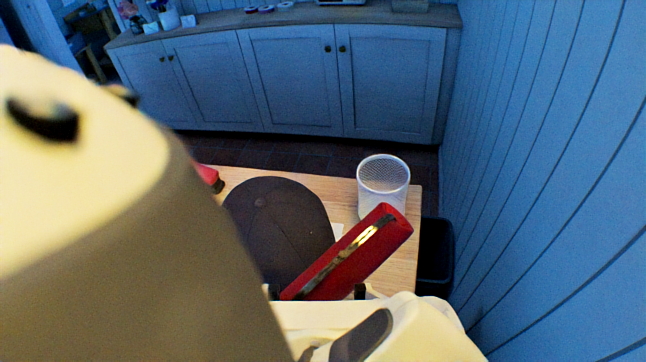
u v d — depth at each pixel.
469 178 1.018
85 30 3.003
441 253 1.232
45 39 2.108
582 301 0.290
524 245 0.498
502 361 0.486
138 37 1.664
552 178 0.417
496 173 0.717
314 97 1.764
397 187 0.538
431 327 0.104
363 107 1.738
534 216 0.472
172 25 1.606
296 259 0.408
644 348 0.166
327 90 1.697
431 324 0.104
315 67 1.609
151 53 1.740
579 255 0.316
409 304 0.109
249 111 1.948
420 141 1.810
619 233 0.241
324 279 0.252
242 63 1.675
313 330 0.172
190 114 2.085
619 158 0.251
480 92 0.926
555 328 0.338
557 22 0.385
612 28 0.244
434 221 1.210
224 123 2.082
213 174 0.595
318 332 0.170
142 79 1.926
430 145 1.835
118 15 1.832
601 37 0.270
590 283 0.281
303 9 1.491
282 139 2.151
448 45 1.340
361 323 0.120
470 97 1.081
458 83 1.356
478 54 0.957
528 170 0.517
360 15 1.345
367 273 0.287
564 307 0.328
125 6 1.503
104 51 3.399
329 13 1.403
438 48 1.350
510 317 0.500
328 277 0.254
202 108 2.026
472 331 0.715
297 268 0.409
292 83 1.722
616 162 0.256
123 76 1.926
